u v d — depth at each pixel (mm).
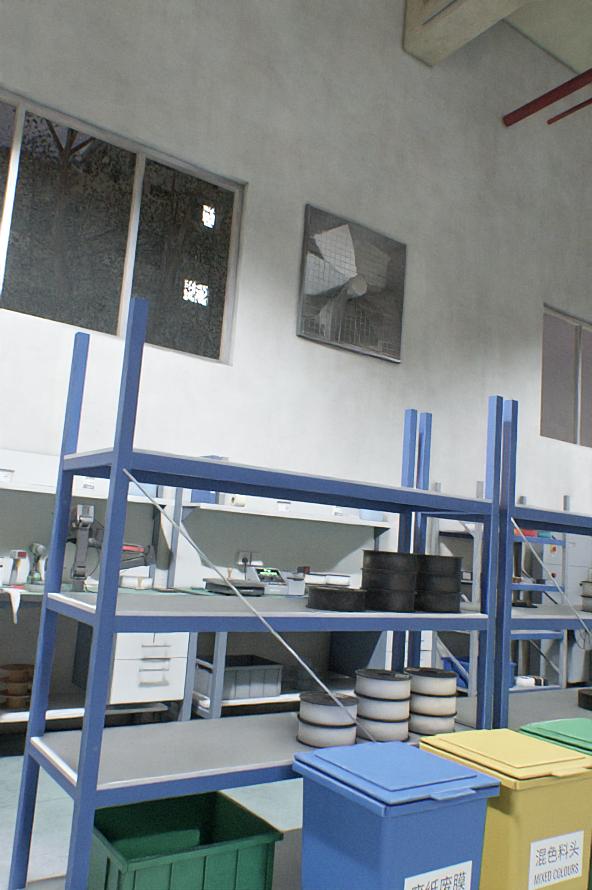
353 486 2287
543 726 2574
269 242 5345
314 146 5660
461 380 6455
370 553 2471
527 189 7218
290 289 5427
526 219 7174
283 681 5060
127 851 2220
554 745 2347
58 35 4521
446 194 6514
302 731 2275
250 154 5302
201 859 1965
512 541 2712
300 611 2177
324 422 5525
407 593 2426
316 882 1919
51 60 4484
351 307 5722
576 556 7010
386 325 6184
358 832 1804
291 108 5554
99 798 1755
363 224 5902
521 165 7188
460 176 6642
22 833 2076
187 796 2347
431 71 6514
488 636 2598
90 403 4474
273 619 2079
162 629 1880
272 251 5355
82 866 1719
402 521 3041
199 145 5057
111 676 3719
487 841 2075
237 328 5132
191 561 4769
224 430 5012
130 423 1867
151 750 2070
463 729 2607
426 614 2434
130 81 4785
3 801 3065
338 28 5895
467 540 6353
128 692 3735
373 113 6057
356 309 5746
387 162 6111
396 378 5995
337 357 5644
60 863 2538
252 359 5186
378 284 6225
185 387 4861
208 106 5122
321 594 2302
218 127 5158
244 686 4404
